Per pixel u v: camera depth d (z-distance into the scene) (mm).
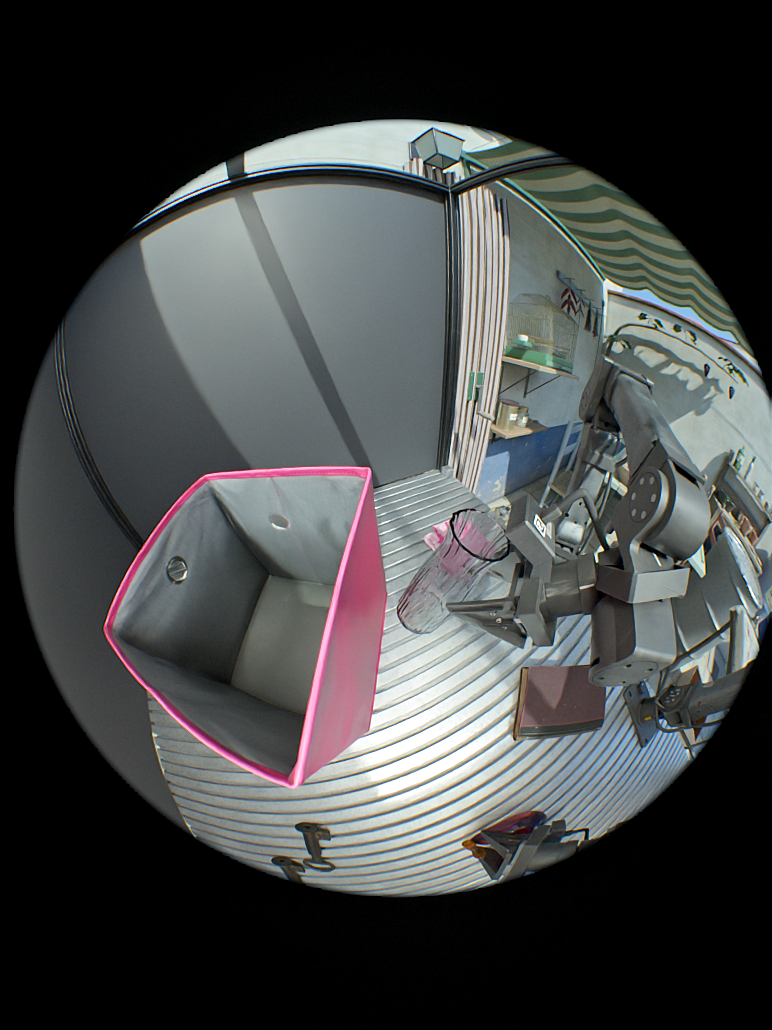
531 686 239
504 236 375
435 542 502
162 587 163
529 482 1919
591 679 86
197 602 221
